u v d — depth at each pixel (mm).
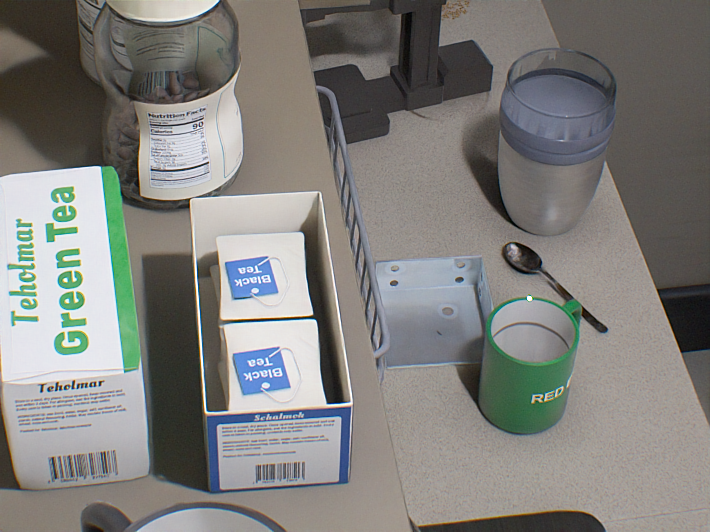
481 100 1805
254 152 943
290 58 1011
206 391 802
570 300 1462
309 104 977
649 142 2427
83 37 977
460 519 1373
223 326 798
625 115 2385
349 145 1741
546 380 1400
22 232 777
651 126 2407
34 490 754
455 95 1803
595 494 1396
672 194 2504
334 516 749
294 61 1009
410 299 1568
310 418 730
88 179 807
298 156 942
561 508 1384
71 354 719
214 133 883
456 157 1731
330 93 1625
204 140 880
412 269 1563
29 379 707
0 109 966
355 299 856
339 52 1864
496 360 1404
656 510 1384
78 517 743
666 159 2455
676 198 2511
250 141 950
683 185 2496
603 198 1688
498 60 1861
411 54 1752
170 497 754
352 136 1737
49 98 975
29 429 724
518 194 1604
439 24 1736
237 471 748
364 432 788
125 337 727
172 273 867
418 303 1564
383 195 1683
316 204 839
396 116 1780
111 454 745
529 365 1386
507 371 1400
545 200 1593
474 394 1482
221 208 833
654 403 1477
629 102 2370
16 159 932
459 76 1787
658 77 2348
